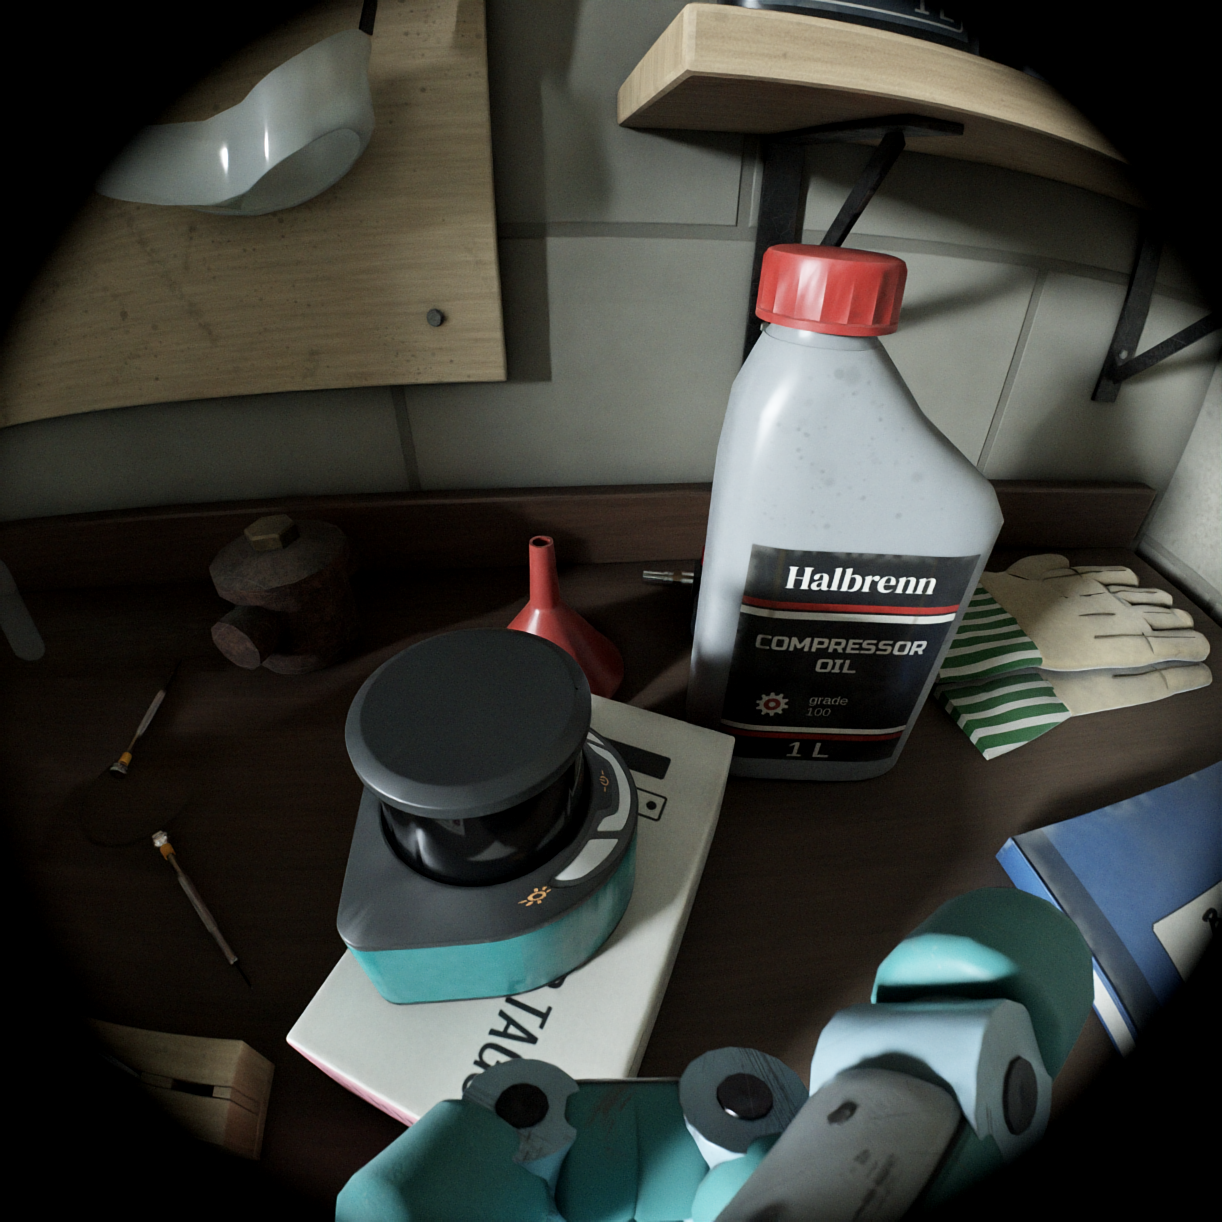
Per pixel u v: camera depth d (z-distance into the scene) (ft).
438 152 0.955
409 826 0.451
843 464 0.649
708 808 0.715
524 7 0.874
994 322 1.282
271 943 0.746
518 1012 0.530
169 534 1.333
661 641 1.270
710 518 0.831
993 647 1.144
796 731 0.899
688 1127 0.227
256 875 0.824
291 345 1.121
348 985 0.540
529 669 0.503
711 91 0.584
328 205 0.982
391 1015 0.521
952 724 1.088
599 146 1.027
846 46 0.478
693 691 0.963
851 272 0.547
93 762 0.965
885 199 1.115
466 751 0.432
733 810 0.939
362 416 1.290
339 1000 0.528
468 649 0.522
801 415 0.627
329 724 1.066
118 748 0.995
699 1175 0.216
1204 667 1.171
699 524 1.464
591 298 1.193
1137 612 1.240
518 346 1.236
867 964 0.744
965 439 1.461
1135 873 0.771
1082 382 1.385
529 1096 0.240
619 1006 0.536
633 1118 0.232
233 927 0.759
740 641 0.809
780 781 0.985
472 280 1.091
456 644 0.527
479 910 0.463
